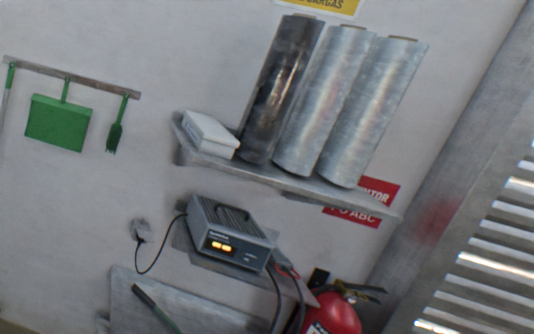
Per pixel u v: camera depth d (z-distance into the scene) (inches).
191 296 49.37
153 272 50.42
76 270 53.25
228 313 48.66
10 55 48.20
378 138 32.57
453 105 38.02
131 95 45.48
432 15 36.74
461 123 37.76
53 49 46.66
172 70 43.82
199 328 45.35
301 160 34.06
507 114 33.89
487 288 38.78
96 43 45.21
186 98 44.17
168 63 43.74
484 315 39.24
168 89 44.43
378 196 41.51
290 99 32.96
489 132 34.98
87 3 44.39
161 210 48.12
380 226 42.30
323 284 45.17
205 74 43.04
